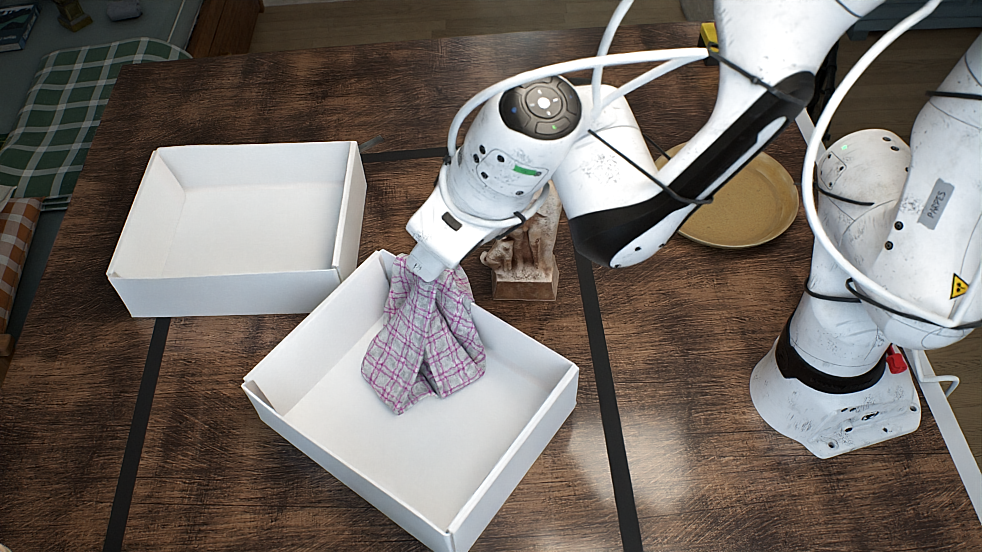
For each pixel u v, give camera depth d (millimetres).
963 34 2810
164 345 1119
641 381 1051
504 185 685
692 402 1028
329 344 1056
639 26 1564
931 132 651
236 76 1514
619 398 1036
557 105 645
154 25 2199
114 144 1404
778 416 985
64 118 1887
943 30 2829
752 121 594
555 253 1198
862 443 969
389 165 1336
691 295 1138
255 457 1003
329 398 1050
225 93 1482
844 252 767
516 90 645
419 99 1445
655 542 913
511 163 658
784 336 931
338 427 1022
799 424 965
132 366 1098
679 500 944
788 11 554
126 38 2165
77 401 1065
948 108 633
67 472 998
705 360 1067
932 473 949
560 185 722
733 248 1163
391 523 941
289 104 1452
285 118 1427
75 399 1067
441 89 1461
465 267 1188
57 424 1043
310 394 1055
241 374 1083
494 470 870
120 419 1045
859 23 2720
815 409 933
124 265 1109
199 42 2339
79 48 2068
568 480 967
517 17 2967
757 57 576
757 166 1285
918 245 674
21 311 1565
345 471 914
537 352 996
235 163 1268
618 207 676
